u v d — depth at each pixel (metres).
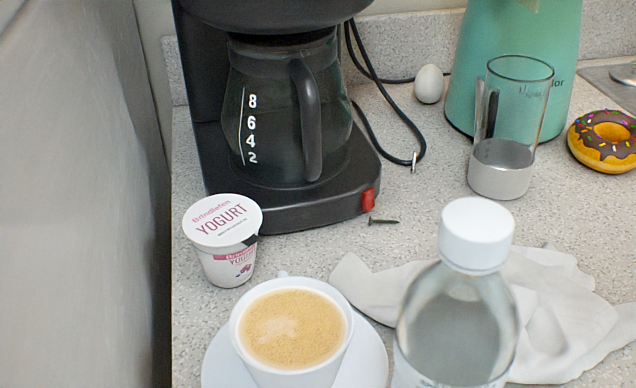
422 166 0.652
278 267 0.523
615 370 0.417
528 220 0.567
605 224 0.557
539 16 0.586
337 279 0.492
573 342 0.409
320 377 0.370
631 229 0.550
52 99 0.296
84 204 0.333
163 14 0.735
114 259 0.392
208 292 0.499
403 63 0.826
